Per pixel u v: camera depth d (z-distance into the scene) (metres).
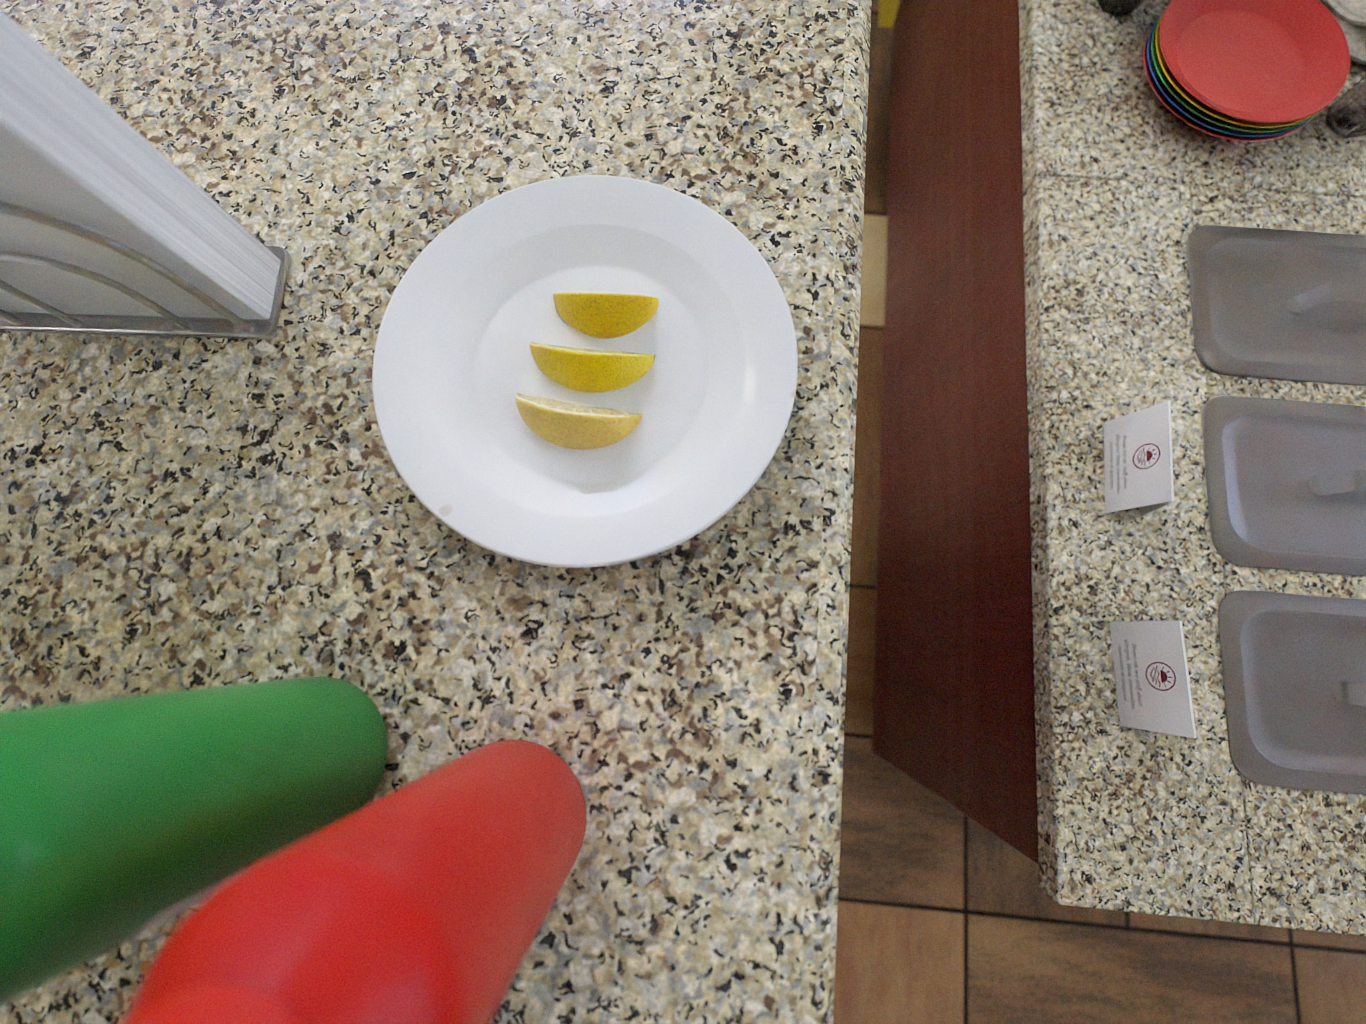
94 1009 0.238
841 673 0.268
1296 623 0.520
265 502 0.279
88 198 0.211
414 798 0.162
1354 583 0.525
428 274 0.281
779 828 0.249
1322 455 0.550
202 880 0.164
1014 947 1.037
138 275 0.259
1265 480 0.546
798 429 0.284
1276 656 0.514
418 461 0.263
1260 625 0.520
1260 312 0.580
